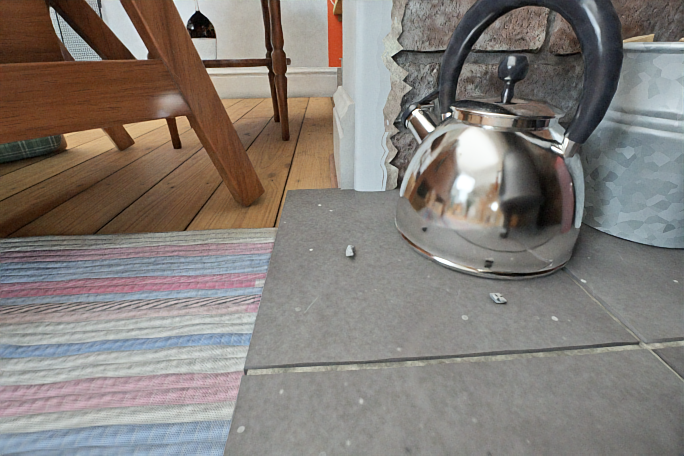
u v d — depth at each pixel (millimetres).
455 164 266
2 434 189
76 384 221
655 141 278
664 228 306
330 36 1702
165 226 446
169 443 188
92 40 348
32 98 272
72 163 723
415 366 198
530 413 170
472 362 200
